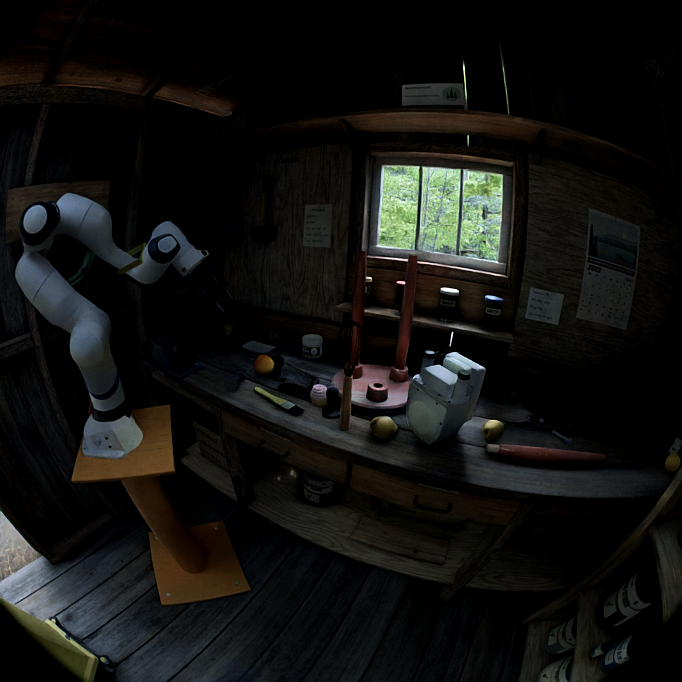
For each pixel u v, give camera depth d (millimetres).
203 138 1232
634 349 717
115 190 878
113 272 989
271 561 991
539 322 910
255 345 1273
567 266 808
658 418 595
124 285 1061
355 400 834
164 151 1044
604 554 551
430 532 1001
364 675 435
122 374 1108
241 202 1339
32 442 587
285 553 1050
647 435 543
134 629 385
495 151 819
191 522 1108
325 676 428
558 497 451
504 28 574
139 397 1215
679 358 524
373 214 1165
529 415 796
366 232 1172
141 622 442
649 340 669
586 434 649
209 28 552
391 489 672
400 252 1163
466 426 764
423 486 628
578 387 872
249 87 1122
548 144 680
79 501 785
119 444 560
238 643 526
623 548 305
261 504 1125
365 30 762
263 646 540
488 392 957
